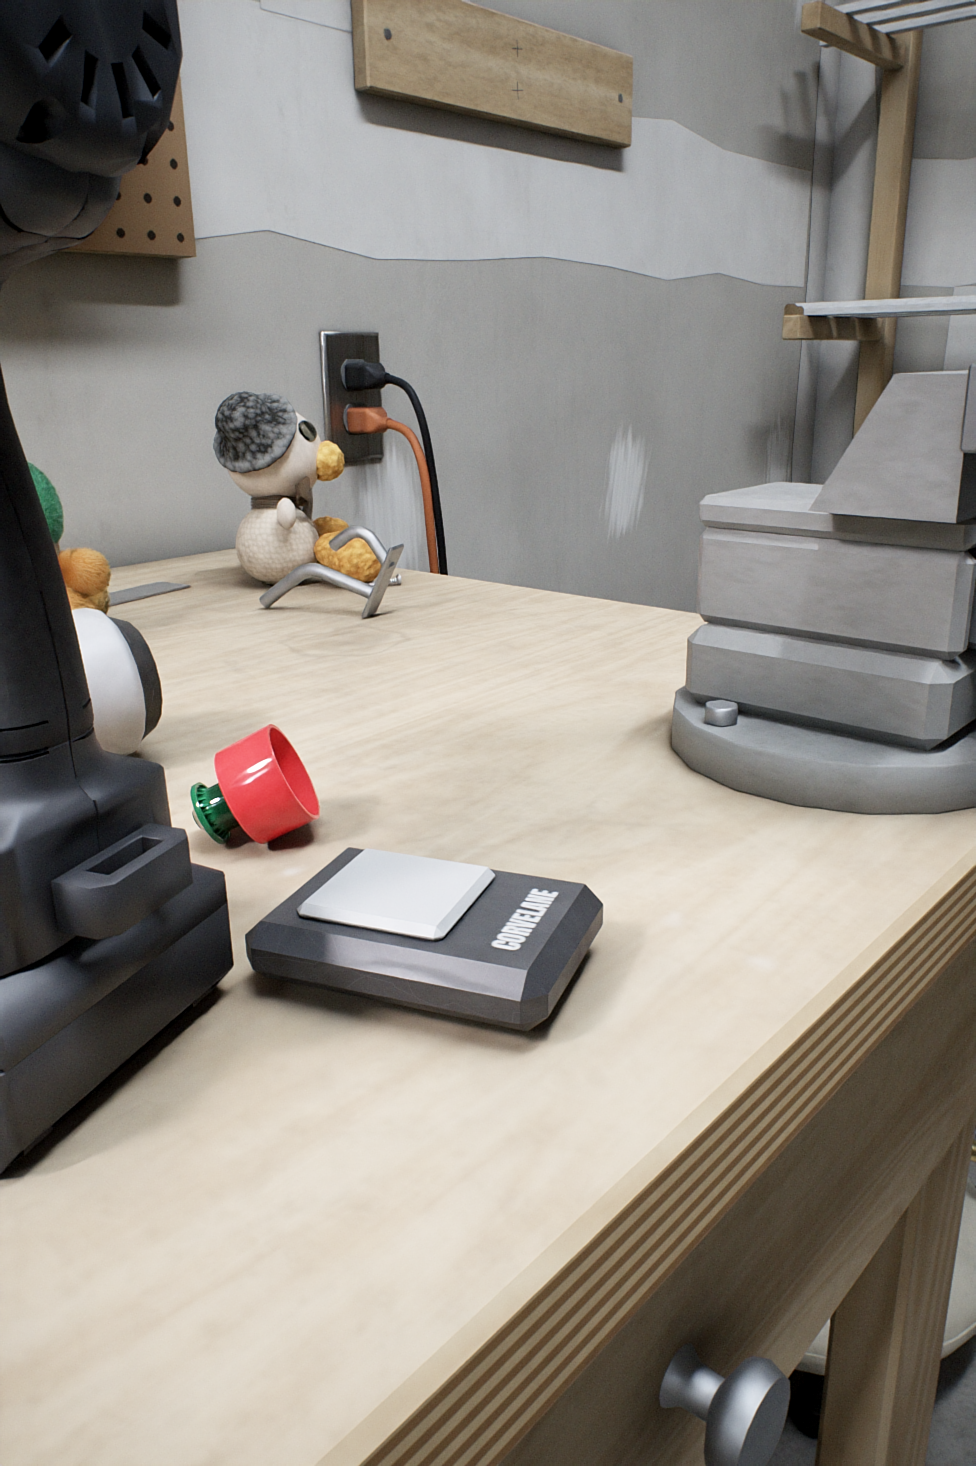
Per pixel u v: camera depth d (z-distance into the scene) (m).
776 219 1.532
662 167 1.313
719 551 0.425
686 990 0.277
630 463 1.382
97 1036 0.229
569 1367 0.206
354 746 0.456
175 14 0.194
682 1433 0.310
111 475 0.859
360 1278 0.191
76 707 0.225
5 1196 0.211
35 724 0.217
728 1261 0.310
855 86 1.576
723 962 0.289
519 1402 0.195
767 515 0.408
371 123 0.980
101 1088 0.243
